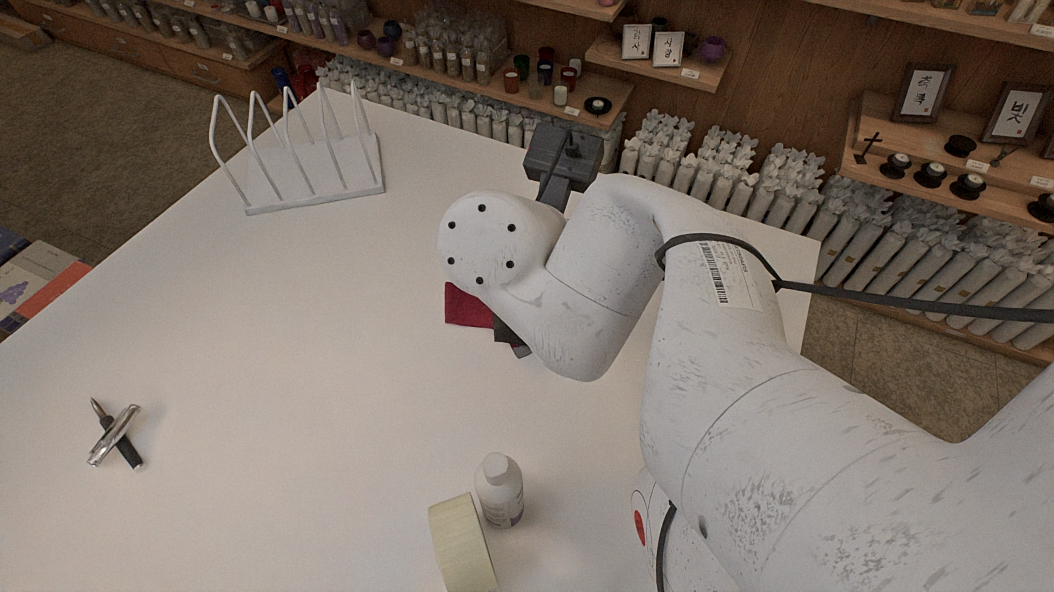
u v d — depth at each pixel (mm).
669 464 200
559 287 323
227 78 2468
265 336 787
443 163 1023
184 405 721
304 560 609
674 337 218
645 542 374
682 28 1673
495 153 1042
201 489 655
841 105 1645
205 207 945
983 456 138
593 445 694
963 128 1470
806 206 1669
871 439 154
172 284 842
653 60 1578
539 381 748
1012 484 126
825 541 141
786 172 1761
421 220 932
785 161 1751
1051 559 111
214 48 2403
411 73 1943
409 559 611
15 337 781
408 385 742
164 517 635
